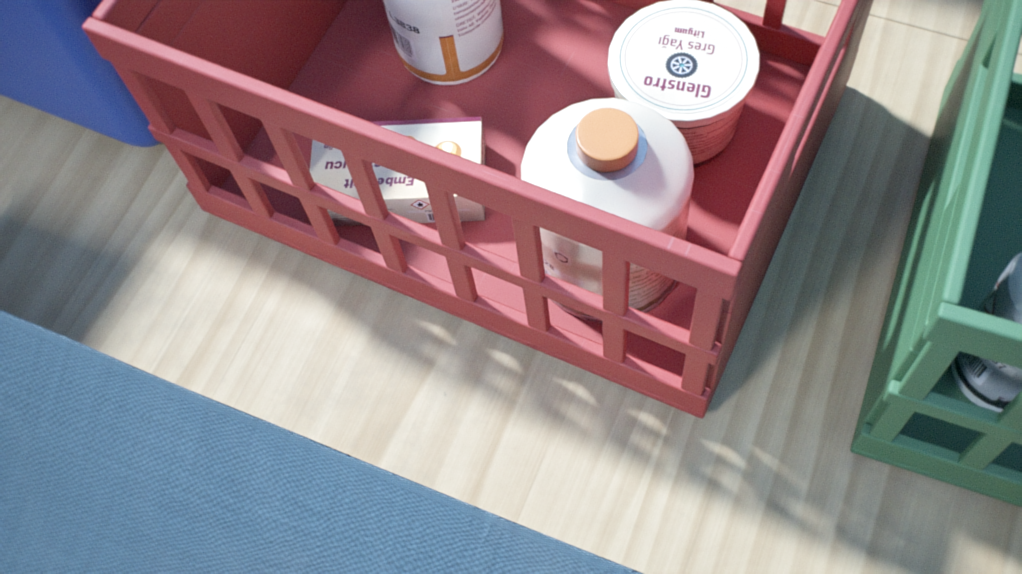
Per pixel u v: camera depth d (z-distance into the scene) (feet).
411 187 2.524
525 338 2.444
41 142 2.864
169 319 2.611
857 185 2.639
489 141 2.705
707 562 2.275
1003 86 1.880
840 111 2.733
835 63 2.029
